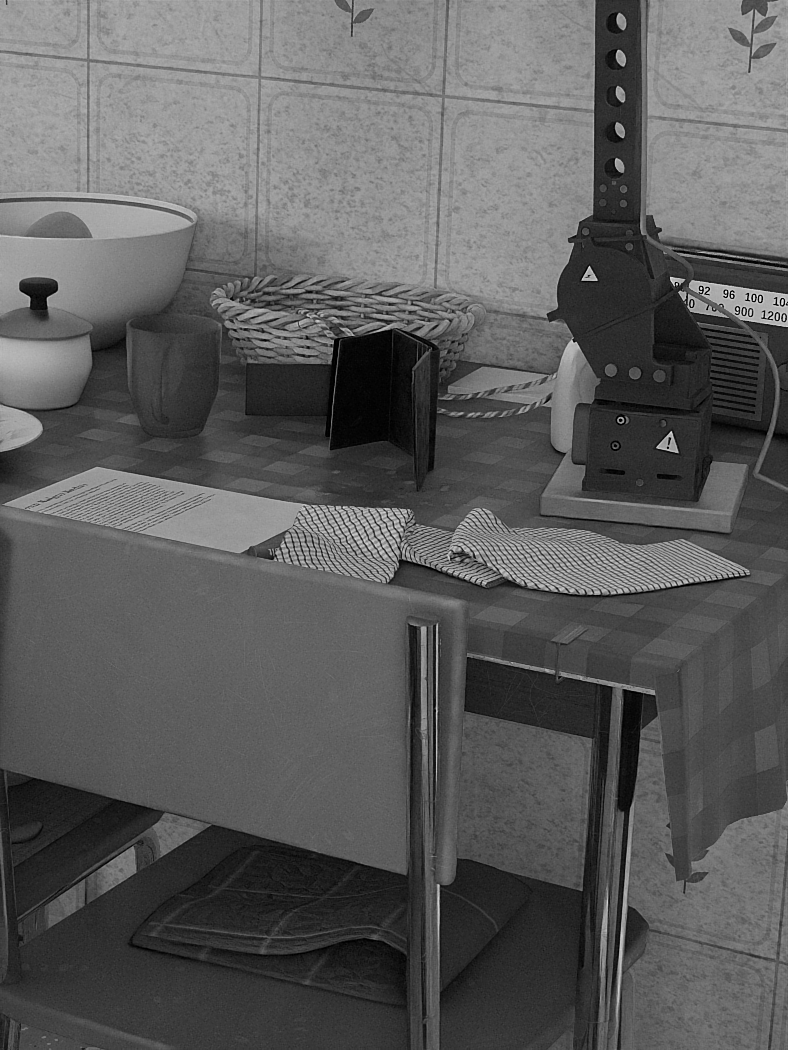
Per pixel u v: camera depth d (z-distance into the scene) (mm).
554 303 2347
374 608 1535
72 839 2019
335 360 2033
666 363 1881
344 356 2024
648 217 1895
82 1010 1743
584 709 1687
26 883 1937
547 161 2315
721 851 2409
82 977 1791
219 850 2010
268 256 2476
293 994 1778
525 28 2293
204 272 2514
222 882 1947
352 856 1588
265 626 1577
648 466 1888
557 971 1829
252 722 1600
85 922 1876
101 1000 1758
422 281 2405
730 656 1675
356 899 1877
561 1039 2545
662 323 1945
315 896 1914
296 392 2154
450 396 2232
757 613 1716
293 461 2020
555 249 2333
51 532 1641
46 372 2123
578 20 2268
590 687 1681
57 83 2538
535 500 1938
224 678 1603
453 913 1843
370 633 1541
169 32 2464
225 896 1913
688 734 1609
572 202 2314
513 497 1944
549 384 2282
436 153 2365
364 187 2408
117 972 1800
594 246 1868
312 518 1810
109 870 2760
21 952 1824
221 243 2497
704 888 2428
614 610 1688
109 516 1850
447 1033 1732
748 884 2405
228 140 2464
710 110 2232
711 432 2164
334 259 2443
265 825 1615
